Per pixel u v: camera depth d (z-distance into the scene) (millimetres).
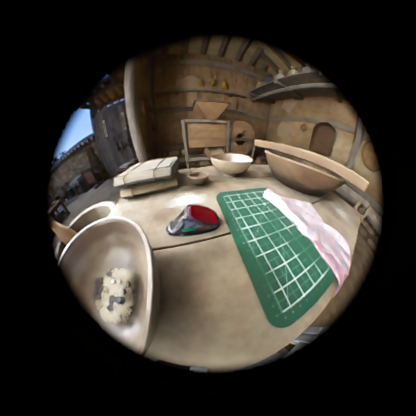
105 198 1266
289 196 241
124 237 92
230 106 1639
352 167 624
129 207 197
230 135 1460
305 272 86
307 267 90
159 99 1188
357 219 143
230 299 78
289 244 124
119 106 1202
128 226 84
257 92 1331
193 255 120
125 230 89
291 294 70
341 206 203
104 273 59
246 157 348
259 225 157
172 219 172
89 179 1554
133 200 221
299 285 75
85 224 222
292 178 234
